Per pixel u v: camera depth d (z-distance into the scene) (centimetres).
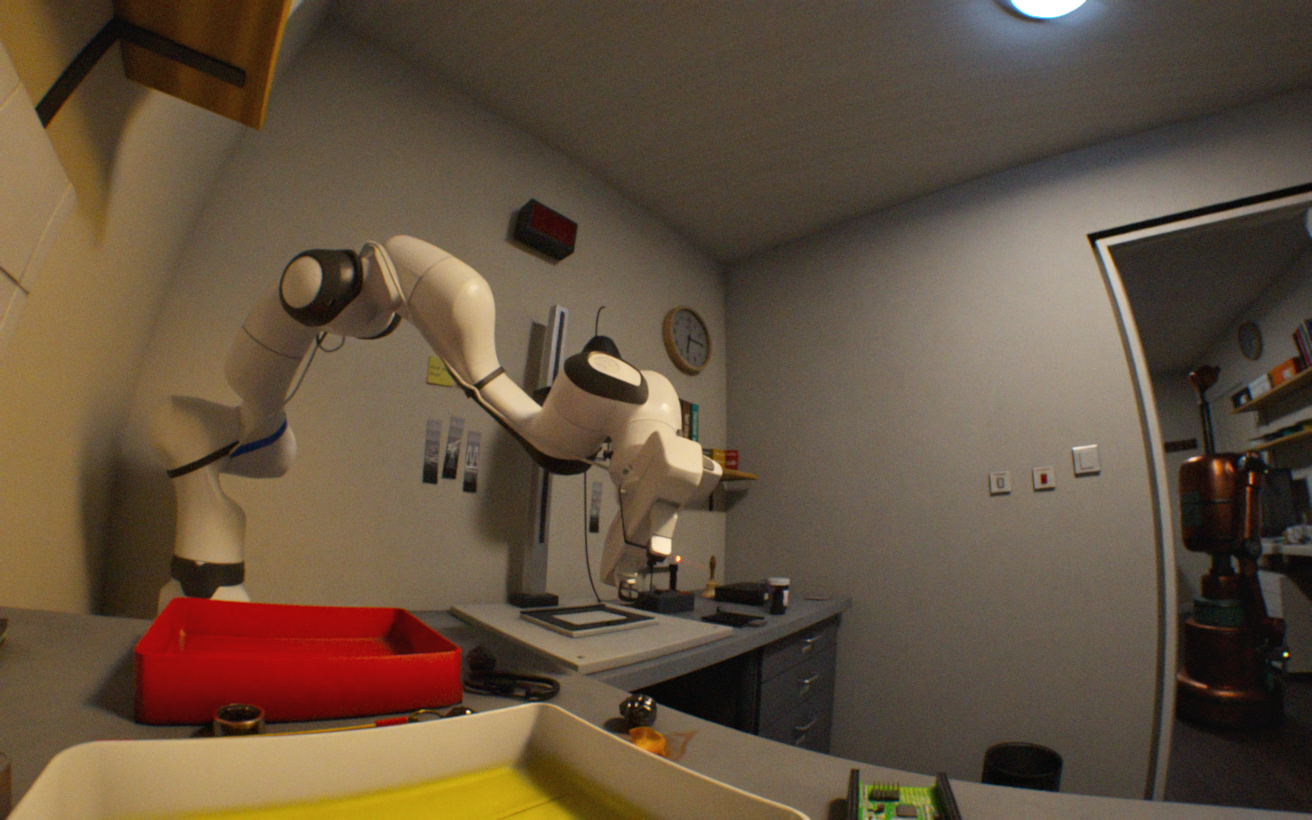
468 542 114.2
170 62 25.9
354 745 15.4
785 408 194.6
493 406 58.8
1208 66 68.0
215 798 10.4
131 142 32.3
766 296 213.7
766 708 108.4
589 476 149.3
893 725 131.1
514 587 122.0
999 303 138.0
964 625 125.5
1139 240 103.5
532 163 148.0
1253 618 94.9
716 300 225.8
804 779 21.6
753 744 26.8
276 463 60.3
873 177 159.4
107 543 52.1
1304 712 77.9
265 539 77.0
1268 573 128.3
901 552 147.3
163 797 9.0
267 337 51.0
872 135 138.5
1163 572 86.1
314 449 88.4
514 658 44.7
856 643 149.8
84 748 7.5
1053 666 101.7
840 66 113.0
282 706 20.8
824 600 147.3
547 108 136.8
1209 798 65.4
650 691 130.8
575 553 140.0
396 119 109.6
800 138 145.4
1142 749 74.4
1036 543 115.8
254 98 33.6
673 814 16.0
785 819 12.9
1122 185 106.6
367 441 98.3
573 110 138.2
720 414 212.6
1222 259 144.5
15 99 13.7
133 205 39.1
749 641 98.4
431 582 104.4
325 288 46.3
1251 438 192.5
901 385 160.4
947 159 142.1
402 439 105.1
